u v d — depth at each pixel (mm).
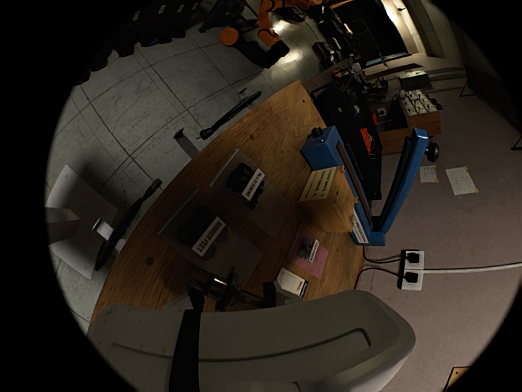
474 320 242
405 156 290
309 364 52
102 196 509
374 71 3793
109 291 94
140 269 131
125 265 118
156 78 688
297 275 340
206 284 114
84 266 360
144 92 646
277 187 314
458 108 918
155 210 155
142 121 673
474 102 801
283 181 328
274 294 128
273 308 94
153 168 753
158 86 713
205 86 988
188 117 912
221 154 229
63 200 298
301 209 364
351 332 71
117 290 102
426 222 653
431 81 1544
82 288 319
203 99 987
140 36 437
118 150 576
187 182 189
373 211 902
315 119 449
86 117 370
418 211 718
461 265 418
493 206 412
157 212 157
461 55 1105
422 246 598
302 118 398
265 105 301
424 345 321
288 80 1790
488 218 413
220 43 1038
